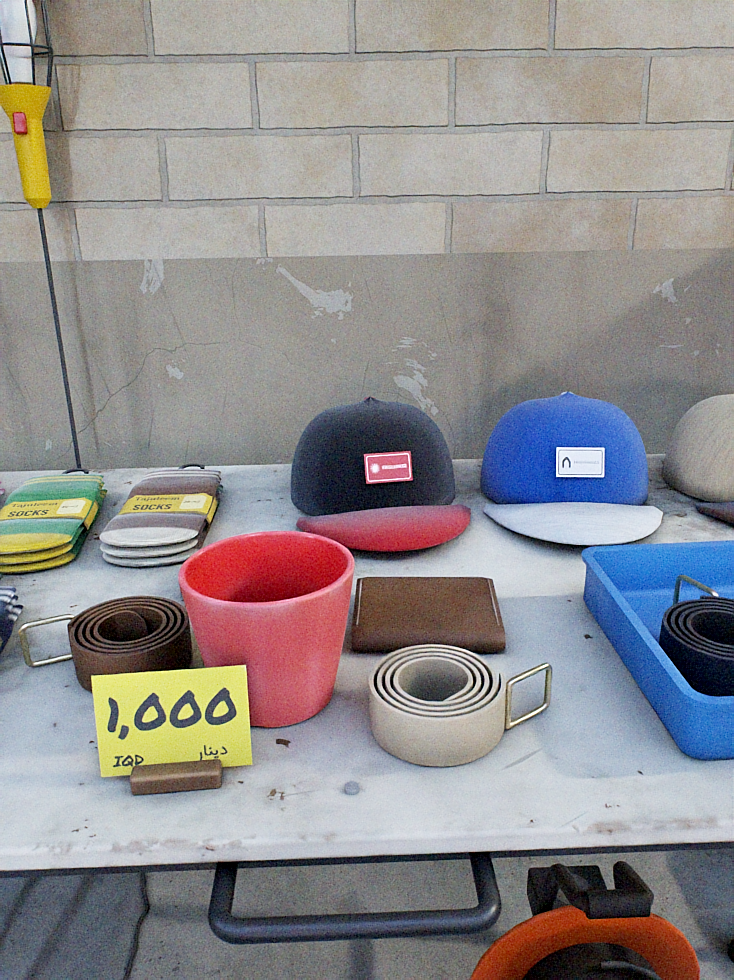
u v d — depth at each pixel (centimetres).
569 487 78.7
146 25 100.4
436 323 114.9
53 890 129.9
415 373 117.4
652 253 112.5
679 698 47.8
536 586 68.2
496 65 103.4
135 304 112.5
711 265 113.4
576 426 79.4
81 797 45.8
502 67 103.5
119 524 74.6
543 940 90.8
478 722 47.0
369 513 77.5
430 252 111.4
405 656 52.7
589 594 63.3
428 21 101.3
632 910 80.5
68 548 72.9
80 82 102.4
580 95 105.0
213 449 120.4
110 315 112.9
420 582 65.4
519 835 43.1
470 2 100.7
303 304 113.3
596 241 111.6
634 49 103.3
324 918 41.0
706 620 56.6
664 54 103.6
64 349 114.3
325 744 49.7
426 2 100.6
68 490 83.0
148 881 131.2
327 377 117.1
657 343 117.1
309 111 104.5
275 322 114.0
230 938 40.6
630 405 120.3
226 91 103.3
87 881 131.4
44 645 60.8
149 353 115.0
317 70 102.8
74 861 42.7
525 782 46.3
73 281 111.0
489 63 103.2
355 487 78.2
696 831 43.5
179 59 101.8
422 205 109.1
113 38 100.7
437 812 44.3
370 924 40.8
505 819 43.7
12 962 118.0
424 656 52.7
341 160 106.7
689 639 53.2
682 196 109.9
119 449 119.9
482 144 106.7
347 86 103.6
